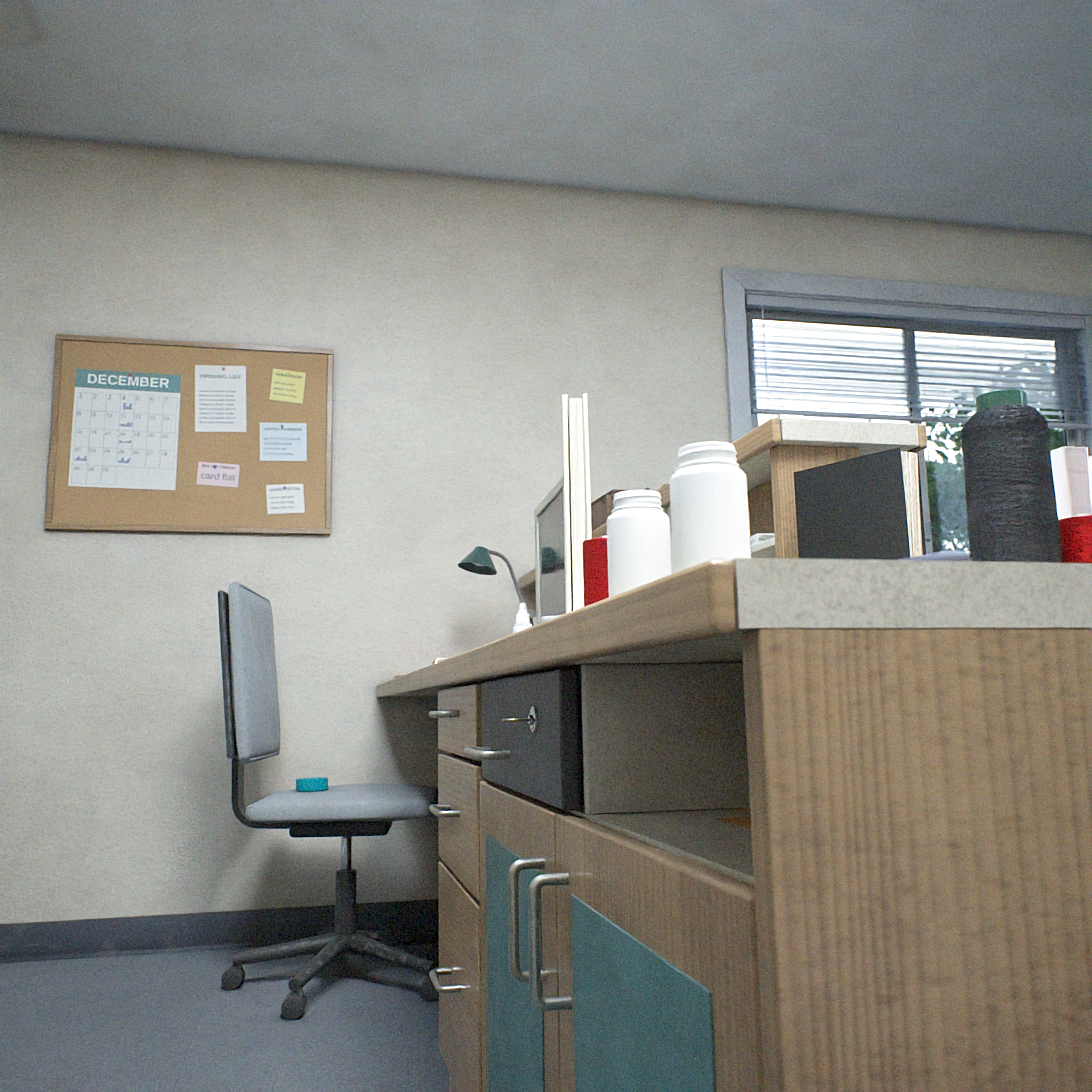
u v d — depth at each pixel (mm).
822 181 3446
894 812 496
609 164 3315
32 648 2866
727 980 526
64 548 2926
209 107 2965
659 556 739
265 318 3158
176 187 3164
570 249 3417
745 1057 503
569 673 899
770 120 3080
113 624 2922
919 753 504
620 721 888
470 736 1387
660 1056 619
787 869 480
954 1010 487
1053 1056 494
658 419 3387
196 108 2969
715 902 543
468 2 2542
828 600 507
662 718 897
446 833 1614
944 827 501
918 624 515
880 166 3356
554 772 906
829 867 485
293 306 3183
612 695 891
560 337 3359
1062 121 3112
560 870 879
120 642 2918
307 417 3122
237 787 2481
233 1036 2077
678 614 535
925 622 516
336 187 3275
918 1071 478
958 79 2892
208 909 2856
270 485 3064
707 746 902
